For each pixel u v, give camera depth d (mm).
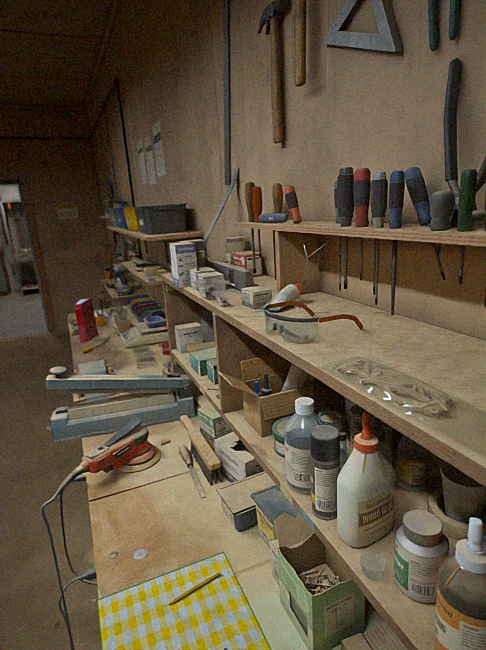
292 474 804
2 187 8969
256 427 1023
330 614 756
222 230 1760
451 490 689
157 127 2456
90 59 3950
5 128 5427
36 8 2934
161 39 2107
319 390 1156
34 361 5029
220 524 1086
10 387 4320
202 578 934
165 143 2359
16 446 3217
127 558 1002
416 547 573
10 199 8683
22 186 5622
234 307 1029
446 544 580
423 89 743
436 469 844
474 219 632
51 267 5980
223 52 1457
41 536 2313
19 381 4458
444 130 675
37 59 3884
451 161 669
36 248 5846
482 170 615
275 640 798
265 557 979
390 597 596
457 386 549
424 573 569
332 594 746
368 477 652
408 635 545
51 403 3895
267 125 1268
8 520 2452
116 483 1274
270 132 1258
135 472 1318
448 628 481
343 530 683
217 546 1018
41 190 5723
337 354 683
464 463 411
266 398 982
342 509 674
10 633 1803
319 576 852
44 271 5947
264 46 1212
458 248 727
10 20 3094
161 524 1099
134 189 3478
